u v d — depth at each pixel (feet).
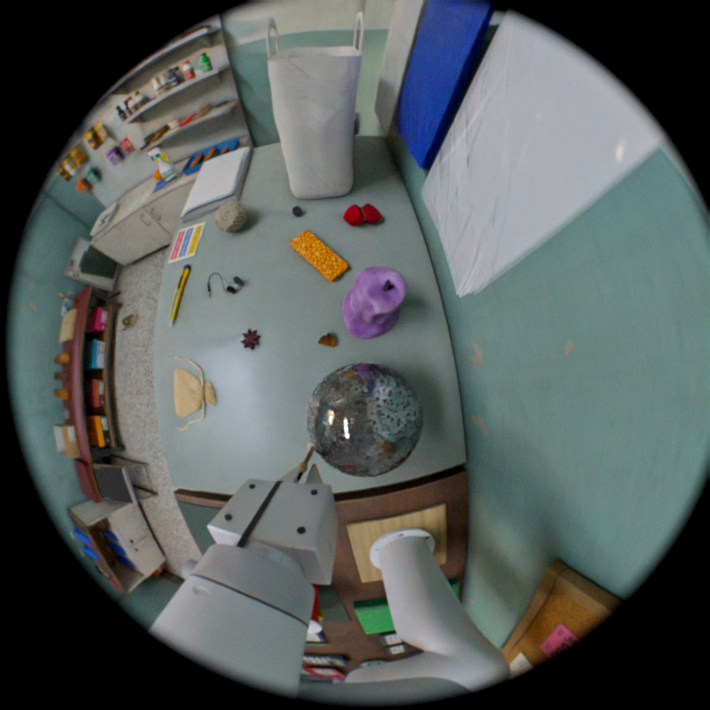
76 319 1.581
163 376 0.920
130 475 2.413
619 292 0.249
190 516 0.757
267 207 1.186
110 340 2.929
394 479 0.988
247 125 2.210
